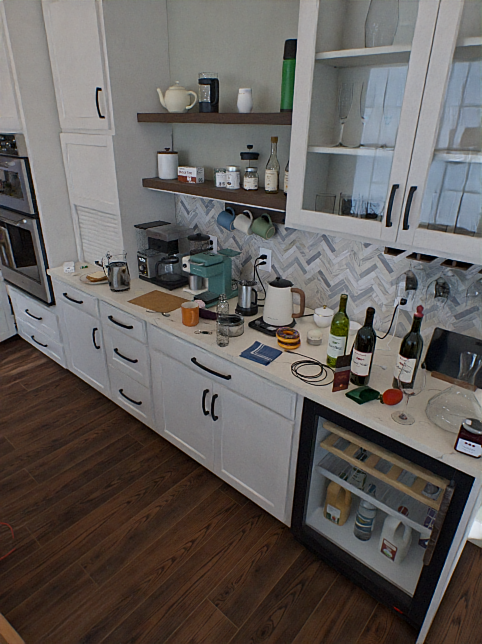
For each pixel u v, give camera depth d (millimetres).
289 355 1760
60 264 2790
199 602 1728
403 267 1800
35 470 2365
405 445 1350
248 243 2343
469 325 1696
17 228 2843
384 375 1630
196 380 2019
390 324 1827
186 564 1876
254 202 1922
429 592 1476
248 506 2164
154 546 1953
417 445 1297
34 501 2173
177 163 2381
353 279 1978
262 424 1808
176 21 2198
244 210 2214
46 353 3270
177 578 1818
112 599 1734
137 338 2276
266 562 1890
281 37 1846
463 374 1565
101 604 1716
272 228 2130
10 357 3480
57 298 2848
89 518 2085
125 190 2352
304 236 2085
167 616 1678
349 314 2054
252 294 2065
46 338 3168
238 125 2146
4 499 2182
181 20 2175
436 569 1424
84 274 2582
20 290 3125
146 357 2265
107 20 2004
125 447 2542
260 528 2048
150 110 2321
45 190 2573
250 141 2128
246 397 1831
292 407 1647
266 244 2261
